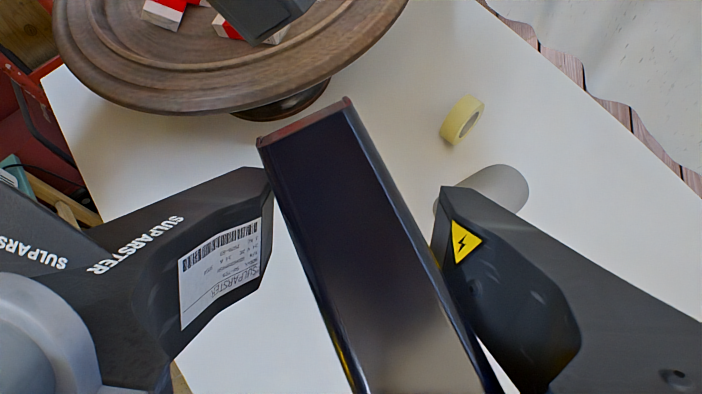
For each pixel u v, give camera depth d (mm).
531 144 481
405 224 86
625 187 454
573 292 71
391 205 88
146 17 351
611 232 436
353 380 77
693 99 400
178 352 82
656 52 412
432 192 466
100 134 526
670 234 430
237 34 347
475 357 75
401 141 493
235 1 93
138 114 533
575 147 476
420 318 78
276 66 326
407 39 550
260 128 512
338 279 84
